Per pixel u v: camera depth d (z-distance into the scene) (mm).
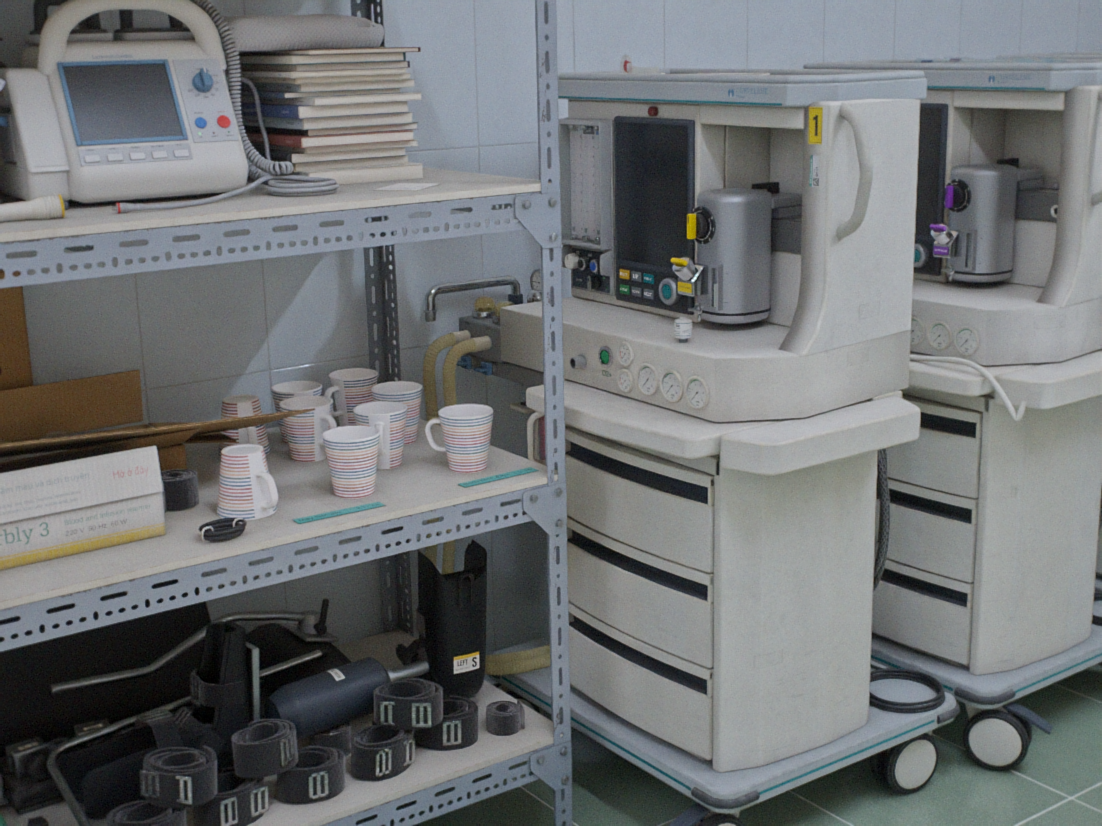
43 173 2111
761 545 2457
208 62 2266
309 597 3029
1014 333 2761
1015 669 2926
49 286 2600
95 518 2168
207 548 2176
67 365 2645
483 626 2676
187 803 2261
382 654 2978
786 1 3478
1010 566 2860
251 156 2308
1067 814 2742
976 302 2815
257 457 2299
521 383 2882
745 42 3428
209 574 2887
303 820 2351
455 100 3007
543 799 2838
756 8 3428
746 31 3424
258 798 2345
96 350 2671
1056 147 2957
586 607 2762
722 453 2346
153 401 2752
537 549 3354
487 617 3307
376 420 2518
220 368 2818
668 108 2639
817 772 2592
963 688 2867
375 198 2209
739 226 2526
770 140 2683
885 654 3019
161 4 2216
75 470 2140
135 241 2675
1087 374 2718
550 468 2489
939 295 2897
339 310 2943
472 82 3022
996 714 2878
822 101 2353
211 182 2230
